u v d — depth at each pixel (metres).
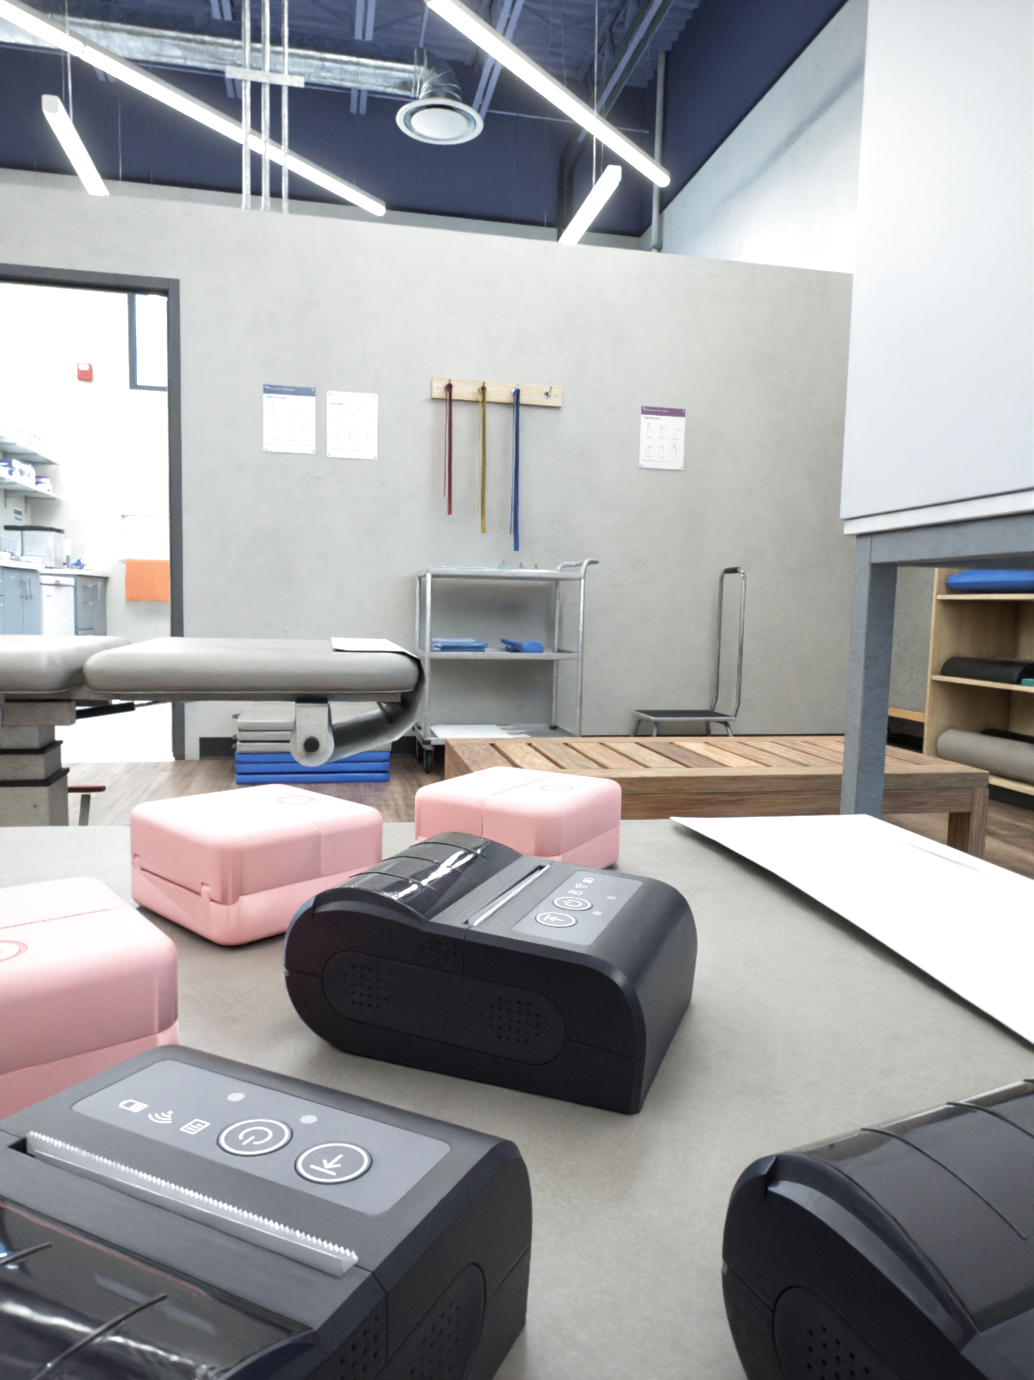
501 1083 0.247
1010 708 4.072
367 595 4.229
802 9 5.890
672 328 4.392
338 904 0.261
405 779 3.795
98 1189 0.135
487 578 4.143
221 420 4.028
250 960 0.330
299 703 1.710
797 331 4.519
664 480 4.458
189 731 4.131
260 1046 0.267
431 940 0.251
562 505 4.370
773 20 6.268
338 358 4.100
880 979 0.326
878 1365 0.123
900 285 0.969
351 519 4.181
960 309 0.873
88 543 8.168
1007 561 1.081
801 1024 0.289
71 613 7.077
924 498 0.926
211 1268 0.119
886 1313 0.121
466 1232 0.140
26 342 7.911
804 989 0.315
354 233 4.062
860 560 1.072
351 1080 0.249
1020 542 0.816
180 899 0.354
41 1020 0.212
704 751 1.420
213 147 8.052
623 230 8.844
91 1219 0.128
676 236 7.974
